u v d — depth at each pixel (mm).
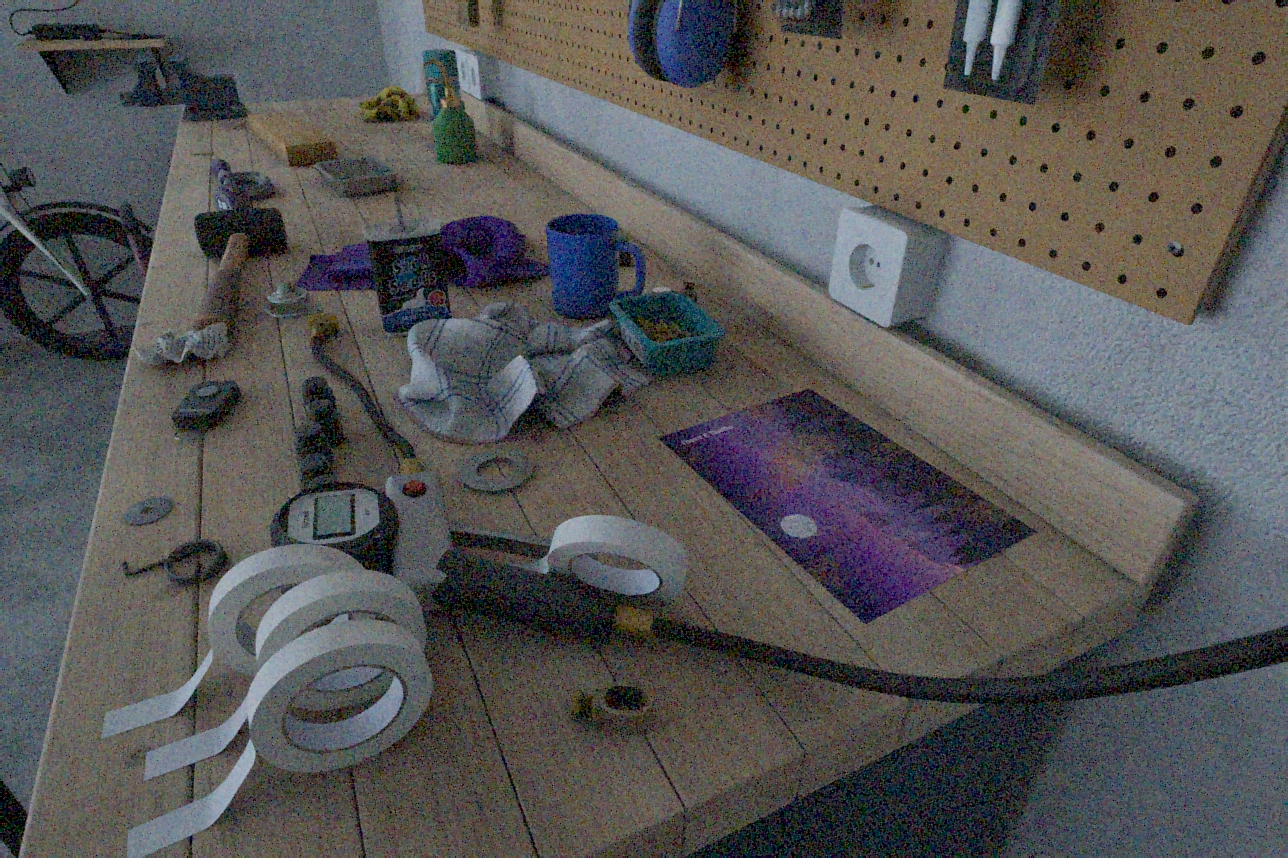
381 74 2852
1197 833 527
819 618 450
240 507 535
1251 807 488
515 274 884
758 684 410
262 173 1342
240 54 2630
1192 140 409
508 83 1551
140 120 2597
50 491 2000
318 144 1391
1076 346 526
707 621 448
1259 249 413
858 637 438
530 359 732
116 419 634
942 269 619
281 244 973
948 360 590
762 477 571
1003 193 524
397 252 732
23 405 2375
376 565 435
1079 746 604
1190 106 406
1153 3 411
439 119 1384
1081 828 622
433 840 335
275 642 353
